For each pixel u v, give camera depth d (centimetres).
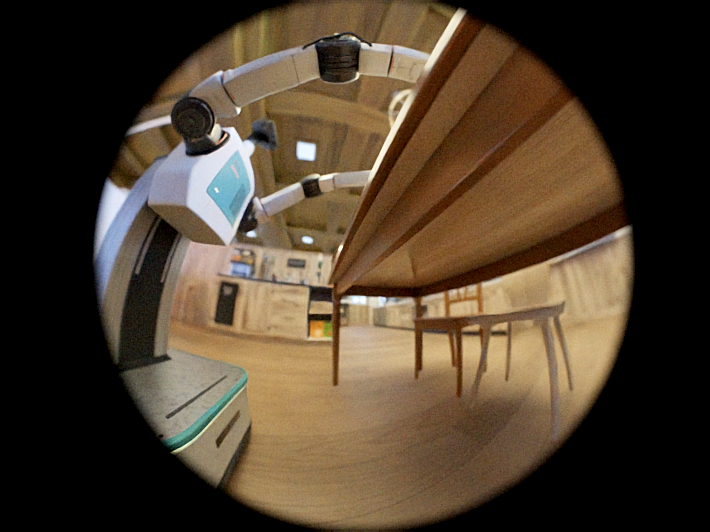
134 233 12.0
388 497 10.5
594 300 59.1
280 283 191.0
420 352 102.6
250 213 49.4
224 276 165.3
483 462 13.4
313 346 183.9
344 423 41.4
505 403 33.8
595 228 16.3
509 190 20.6
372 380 86.4
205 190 23.1
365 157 212.0
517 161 14.6
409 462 20.9
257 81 14.1
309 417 42.7
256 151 152.7
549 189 16.7
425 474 15.7
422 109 11.7
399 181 23.2
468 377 69.6
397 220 26.7
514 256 49.7
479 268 68.5
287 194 58.9
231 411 18.2
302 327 182.5
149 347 13.9
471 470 12.6
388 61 16.6
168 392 9.8
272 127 43.6
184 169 17.0
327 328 204.7
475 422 30.7
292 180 239.0
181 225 24.1
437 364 105.4
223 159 26.0
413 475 16.1
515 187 19.5
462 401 47.0
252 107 96.5
